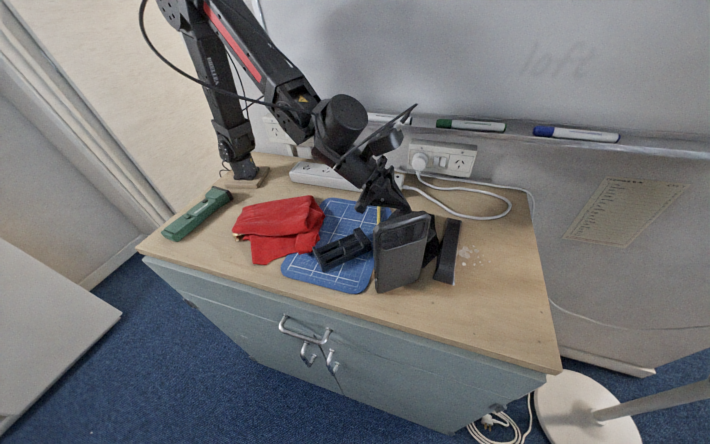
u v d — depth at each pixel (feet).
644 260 2.215
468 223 1.793
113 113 3.822
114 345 4.047
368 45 1.697
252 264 1.620
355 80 1.880
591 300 2.749
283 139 2.387
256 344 2.640
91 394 3.569
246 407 3.378
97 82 3.584
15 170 3.720
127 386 3.621
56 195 4.171
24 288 3.109
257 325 2.071
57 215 4.225
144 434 3.222
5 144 3.593
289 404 3.380
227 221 1.922
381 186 1.367
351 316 1.428
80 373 3.772
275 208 1.887
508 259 1.558
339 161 1.322
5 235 3.743
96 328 3.902
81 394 3.575
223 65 1.573
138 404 3.458
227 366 3.750
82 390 3.610
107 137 3.928
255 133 2.577
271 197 2.110
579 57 1.420
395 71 1.755
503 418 3.156
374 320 1.358
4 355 3.055
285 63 1.304
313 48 1.816
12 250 2.963
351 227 1.802
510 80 1.590
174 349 3.960
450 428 2.558
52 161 4.057
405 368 1.653
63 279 3.435
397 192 1.511
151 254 1.753
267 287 1.507
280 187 2.206
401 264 1.282
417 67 1.698
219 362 3.794
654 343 2.915
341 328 1.500
